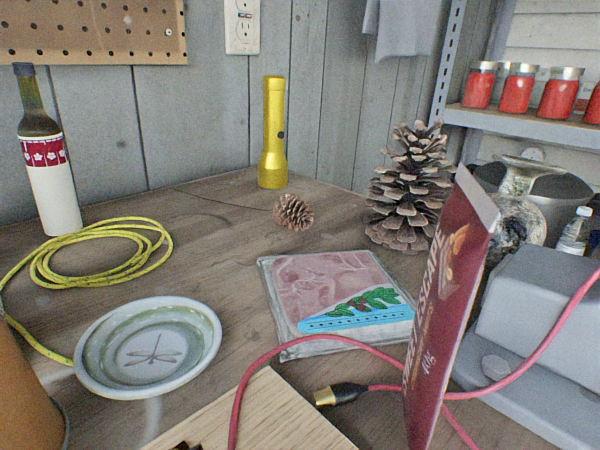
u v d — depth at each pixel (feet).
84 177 1.654
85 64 1.447
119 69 1.612
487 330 0.923
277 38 2.166
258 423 0.690
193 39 1.806
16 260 1.256
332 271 1.221
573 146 4.126
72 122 1.549
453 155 4.794
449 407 0.811
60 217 1.369
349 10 2.523
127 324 0.937
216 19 1.857
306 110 2.542
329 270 1.225
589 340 0.773
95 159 1.662
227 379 0.853
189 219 1.598
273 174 1.941
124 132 1.715
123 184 1.792
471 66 3.586
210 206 1.726
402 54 2.390
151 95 1.748
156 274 1.217
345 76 2.721
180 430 0.671
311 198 1.876
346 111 2.867
